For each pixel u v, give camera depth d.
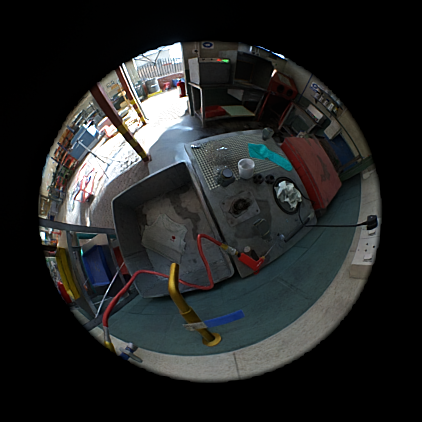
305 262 0.244
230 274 0.379
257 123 1.692
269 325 0.108
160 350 0.067
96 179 1.465
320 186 0.388
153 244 0.609
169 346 0.090
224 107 1.532
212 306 0.270
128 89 0.550
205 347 0.093
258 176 0.424
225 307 0.244
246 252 0.395
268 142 0.498
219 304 0.271
